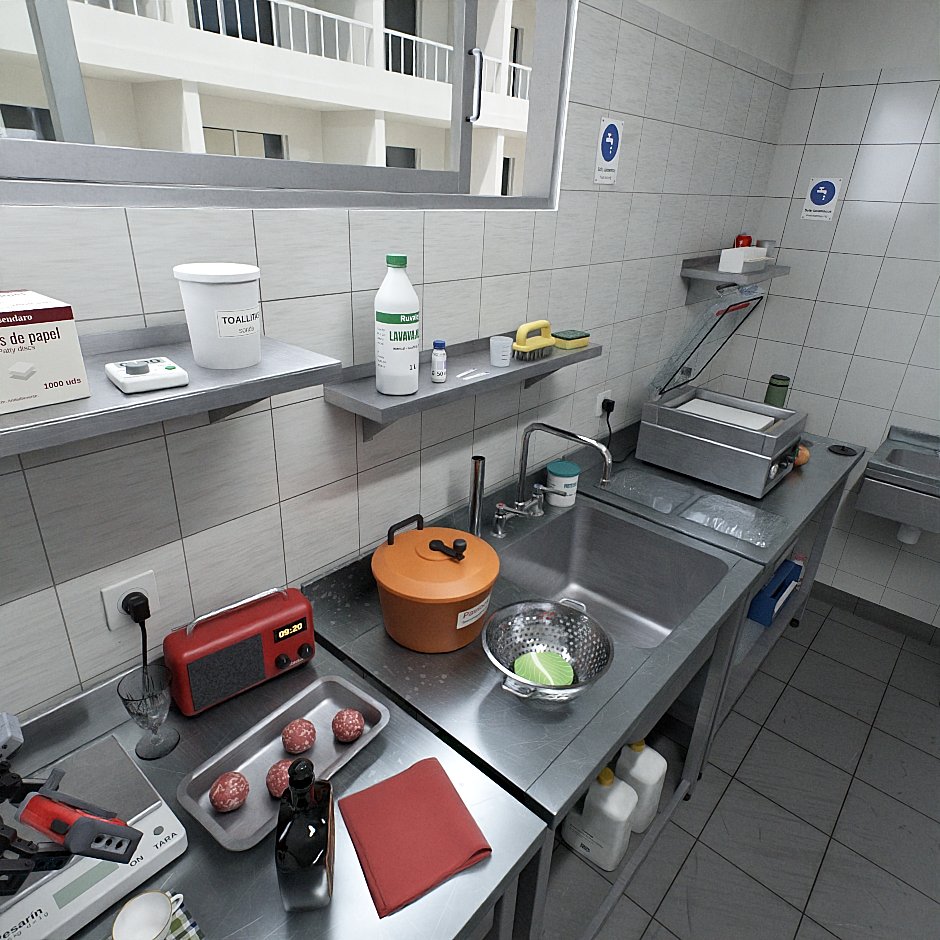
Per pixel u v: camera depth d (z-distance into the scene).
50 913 0.808
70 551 0.993
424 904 0.871
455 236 1.416
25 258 0.837
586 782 1.074
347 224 1.192
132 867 0.861
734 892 1.802
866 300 2.629
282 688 1.215
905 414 2.653
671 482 2.155
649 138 1.908
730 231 2.602
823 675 2.625
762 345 2.944
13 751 0.575
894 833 1.998
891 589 2.881
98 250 0.896
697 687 2.245
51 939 0.794
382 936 0.833
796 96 2.594
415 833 0.956
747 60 2.237
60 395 0.738
